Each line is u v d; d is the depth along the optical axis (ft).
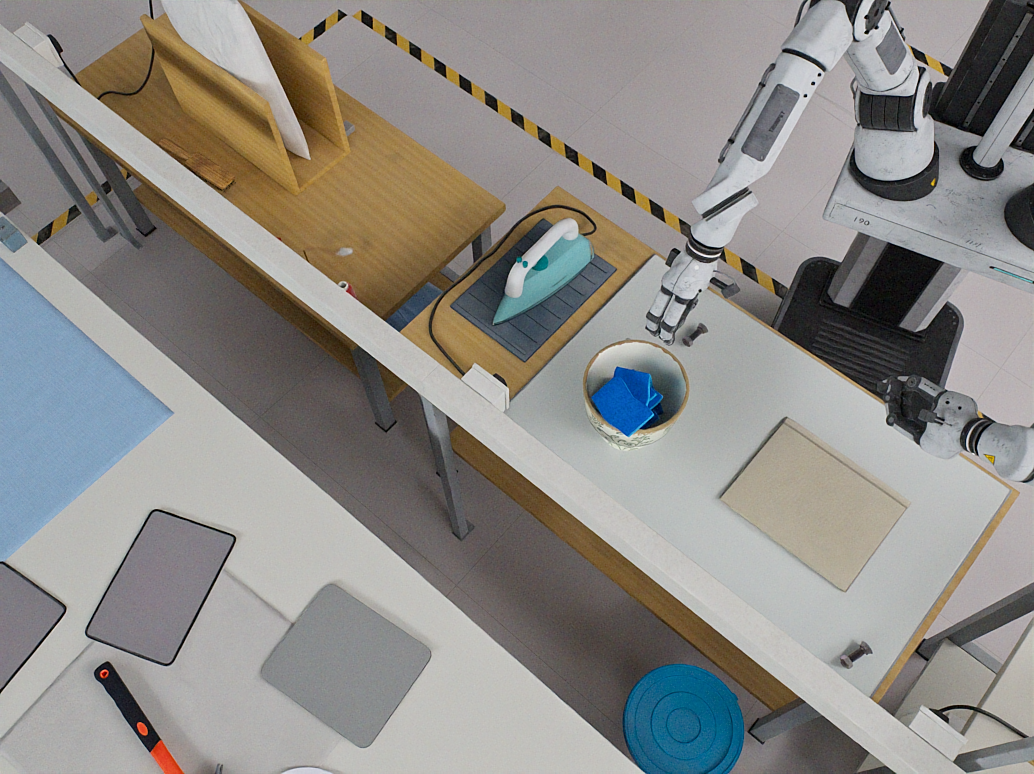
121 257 10.138
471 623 5.615
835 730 7.981
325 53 11.472
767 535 5.989
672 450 6.251
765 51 11.487
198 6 6.655
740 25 11.683
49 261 6.778
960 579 5.903
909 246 6.369
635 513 6.053
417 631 5.595
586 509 5.419
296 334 9.713
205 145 8.223
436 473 8.996
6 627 5.597
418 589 5.707
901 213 6.231
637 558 5.405
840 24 4.645
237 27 6.627
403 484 8.970
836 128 10.942
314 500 5.964
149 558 5.781
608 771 5.252
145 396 6.293
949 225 6.187
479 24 11.693
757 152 4.745
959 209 6.246
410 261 7.686
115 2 11.876
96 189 9.341
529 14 11.770
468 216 7.890
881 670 5.617
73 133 10.912
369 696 5.406
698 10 11.800
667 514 6.050
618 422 5.544
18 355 6.433
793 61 4.653
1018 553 8.669
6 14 11.801
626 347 5.937
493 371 6.564
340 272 7.637
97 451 6.115
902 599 5.808
